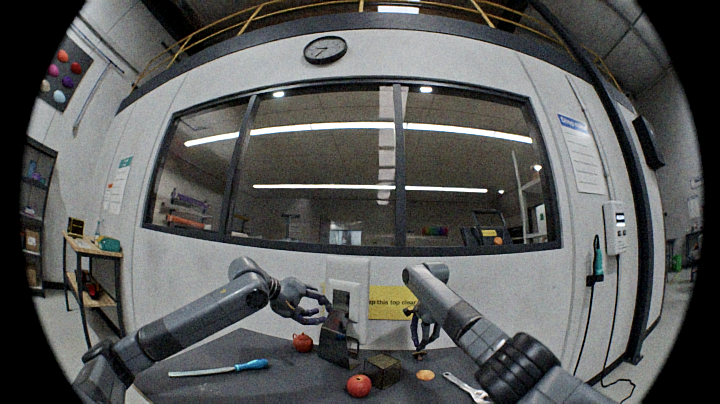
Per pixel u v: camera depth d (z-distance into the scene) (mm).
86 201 1177
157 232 959
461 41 1131
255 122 2393
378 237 5924
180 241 930
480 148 2798
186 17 2050
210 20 2390
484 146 2723
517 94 1012
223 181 4793
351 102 2083
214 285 862
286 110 2198
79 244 548
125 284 891
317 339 783
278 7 2555
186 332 251
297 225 6153
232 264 410
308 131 2670
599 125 916
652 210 674
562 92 997
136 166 1127
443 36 1148
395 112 1029
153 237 954
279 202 6374
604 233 746
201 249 910
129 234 983
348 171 4076
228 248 901
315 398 378
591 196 810
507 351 195
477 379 193
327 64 1123
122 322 778
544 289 740
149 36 1563
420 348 564
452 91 1081
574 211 807
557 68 1063
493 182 4138
